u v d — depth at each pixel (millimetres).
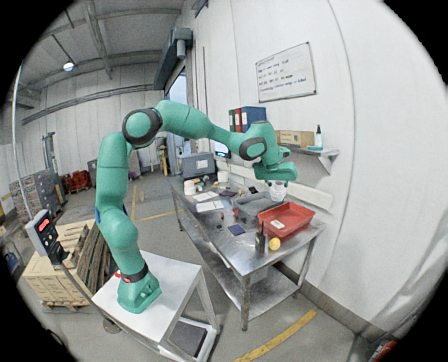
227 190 1727
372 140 629
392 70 380
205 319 1118
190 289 582
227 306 1264
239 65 1458
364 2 249
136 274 472
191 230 2239
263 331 957
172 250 2118
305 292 1231
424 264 320
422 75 230
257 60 1221
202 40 2032
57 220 2519
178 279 615
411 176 449
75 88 4392
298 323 965
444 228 240
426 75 207
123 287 446
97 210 427
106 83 5172
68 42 1928
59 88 3871
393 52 318
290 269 1405
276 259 762
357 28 416
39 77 2395
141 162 7008
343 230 881
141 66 5732
